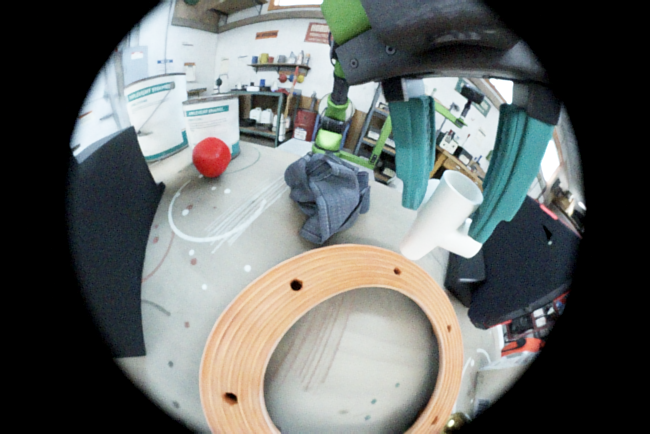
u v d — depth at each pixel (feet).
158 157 0.531
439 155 3.994
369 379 0.176
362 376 0.184
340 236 0.533
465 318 0.305
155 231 0.287
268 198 0.582
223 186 0.560
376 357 0.229
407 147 0.184
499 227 0.367
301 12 2.232
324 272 0.346
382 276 0.374
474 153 4.481
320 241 0.444
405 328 0.299
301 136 5.597
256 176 0.672
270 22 2.628
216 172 0.511
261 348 0.173
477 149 4.266
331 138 1.634
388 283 0.359
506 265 0.213
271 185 0.649
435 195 0.215
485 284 0.271
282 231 0.484
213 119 0.478
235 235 0.416
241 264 0.355
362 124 5.764
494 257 0.307
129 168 0.167
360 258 0.401
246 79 4.975
